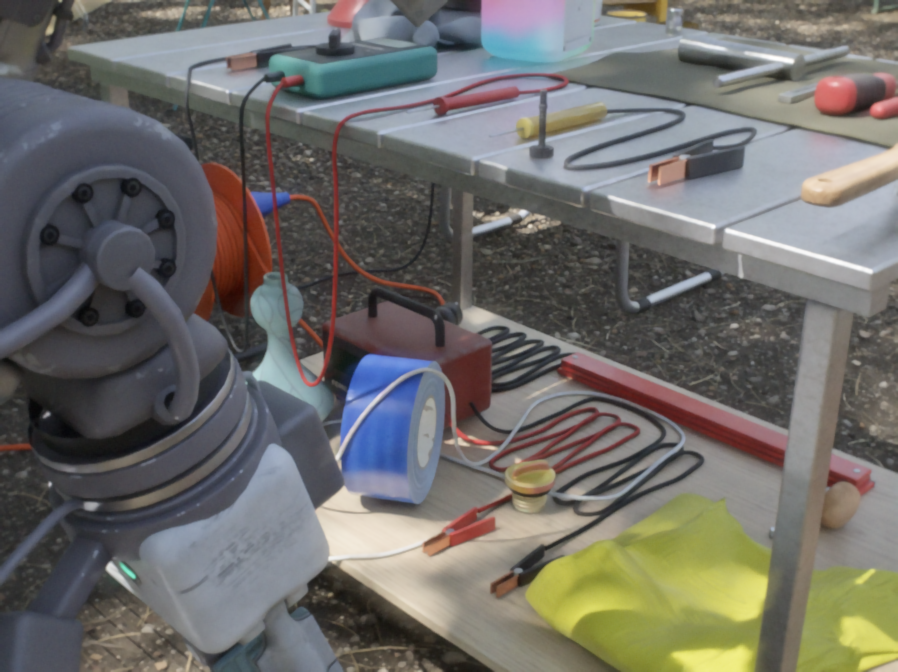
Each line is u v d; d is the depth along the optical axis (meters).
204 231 0.303
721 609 1.055
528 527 1.197
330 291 2.348
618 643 0.962
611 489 1.265
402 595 1.091
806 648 0.926
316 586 1.452
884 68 1.135
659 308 2.275
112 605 1.407
